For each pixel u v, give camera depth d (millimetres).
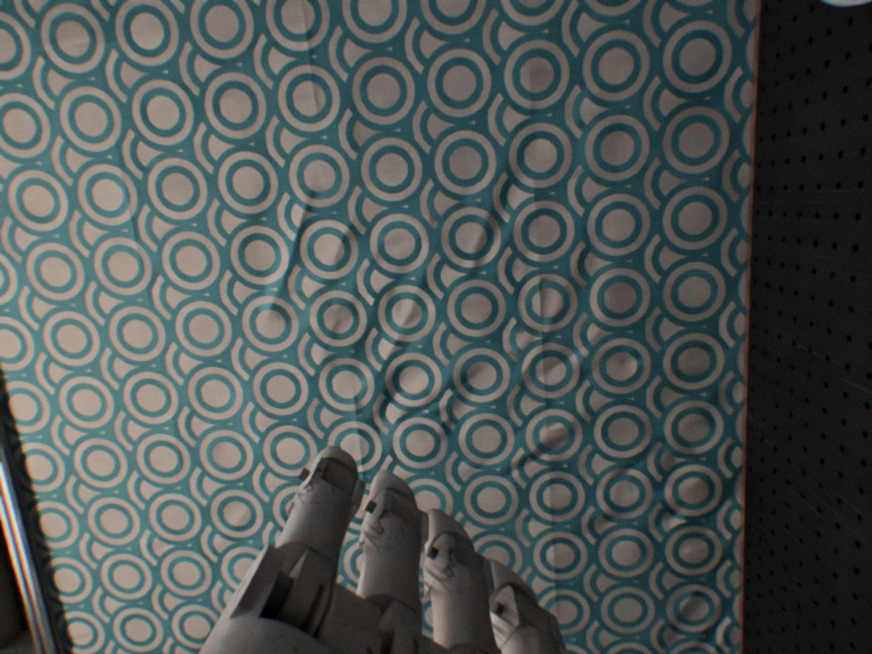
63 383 679
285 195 616
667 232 603
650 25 561
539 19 565
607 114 581
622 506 675
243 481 695
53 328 664
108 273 646
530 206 605
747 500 656
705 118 577
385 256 625
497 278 623
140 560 727
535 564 698
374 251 624
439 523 157
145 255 639
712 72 567
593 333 631
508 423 660
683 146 583
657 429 652
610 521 680
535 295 625
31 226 639
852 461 463
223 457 689
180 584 732
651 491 669
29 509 719
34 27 593
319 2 572
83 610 748
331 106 593
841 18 438
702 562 685
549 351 638
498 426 661
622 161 590
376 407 664
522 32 568
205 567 724
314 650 79
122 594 739
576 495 675
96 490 708
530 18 565
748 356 625
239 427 679
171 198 624
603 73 572
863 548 459
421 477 681
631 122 581
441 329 640
